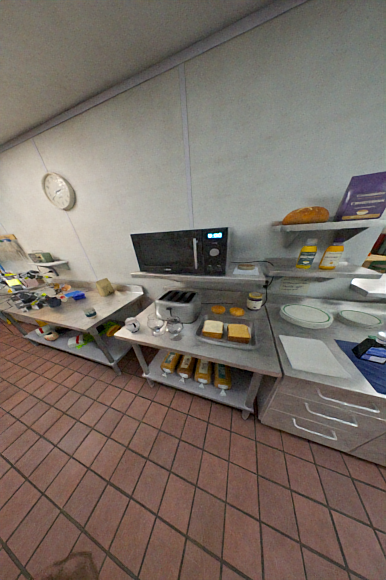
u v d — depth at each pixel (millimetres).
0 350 1870
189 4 530
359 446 712
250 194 855
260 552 609
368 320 824
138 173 992
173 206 1030
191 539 644
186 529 666
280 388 674
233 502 725
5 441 1002
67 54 650
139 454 905
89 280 1807
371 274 662
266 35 579
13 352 1822
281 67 605
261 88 648
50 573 595
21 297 1130
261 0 531
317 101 619
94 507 736
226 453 885
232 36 601
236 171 822
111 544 644
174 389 1269
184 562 599
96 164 1051
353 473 786
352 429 659
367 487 742
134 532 666
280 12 543
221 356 693
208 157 830
